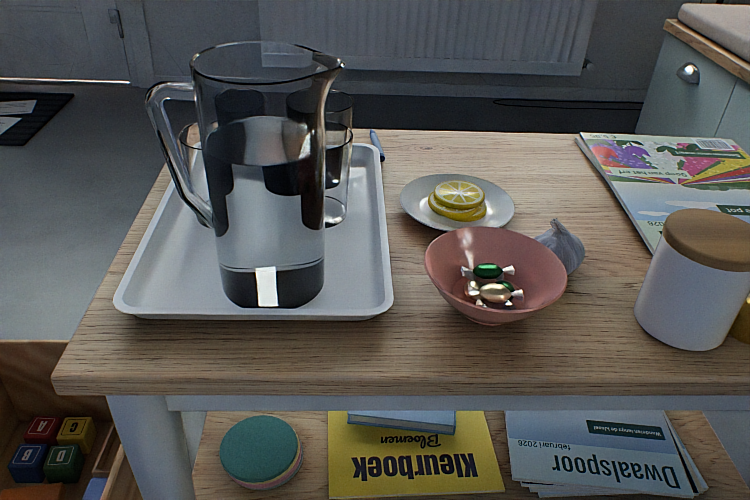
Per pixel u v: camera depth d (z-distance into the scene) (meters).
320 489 0.706
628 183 0.703
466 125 1.994
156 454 0.538
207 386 0.453
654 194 0.684
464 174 0.730
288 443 0.728
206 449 0.744
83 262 1.301
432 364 0.469
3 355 0.864
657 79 1.721
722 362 0.484
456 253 0.543
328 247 0.590
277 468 0.700
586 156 0.785
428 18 1.958
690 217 0.484
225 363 0.460
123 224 1.428
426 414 0.772
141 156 1.715
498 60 2.044
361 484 0.708
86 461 0.895
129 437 0.522
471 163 0.755
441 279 0.518
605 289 0.556
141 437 0.522
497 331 0.503
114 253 1.333
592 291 0.553
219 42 2.072
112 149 1.743
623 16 2.070
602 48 2.132
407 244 0.602
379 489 0.704
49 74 2.118
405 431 0.773
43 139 1.777
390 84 2.168
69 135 1.806
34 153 1.703
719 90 1.436
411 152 0.773
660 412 0.793
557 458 0.727
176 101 2.056
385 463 0.733
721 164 0.756
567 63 2.058
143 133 1.839
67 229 1.401
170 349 0.470
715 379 0.470
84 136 1.805
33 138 1.780
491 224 0.619
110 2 1.987
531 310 0.457
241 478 0.688
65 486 0.860
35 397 0.918
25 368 0.881
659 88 1.709
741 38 1.368
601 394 0.475
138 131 1.849
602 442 0.749
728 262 0.437
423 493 0.704
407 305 0.525
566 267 0.544
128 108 1.990
